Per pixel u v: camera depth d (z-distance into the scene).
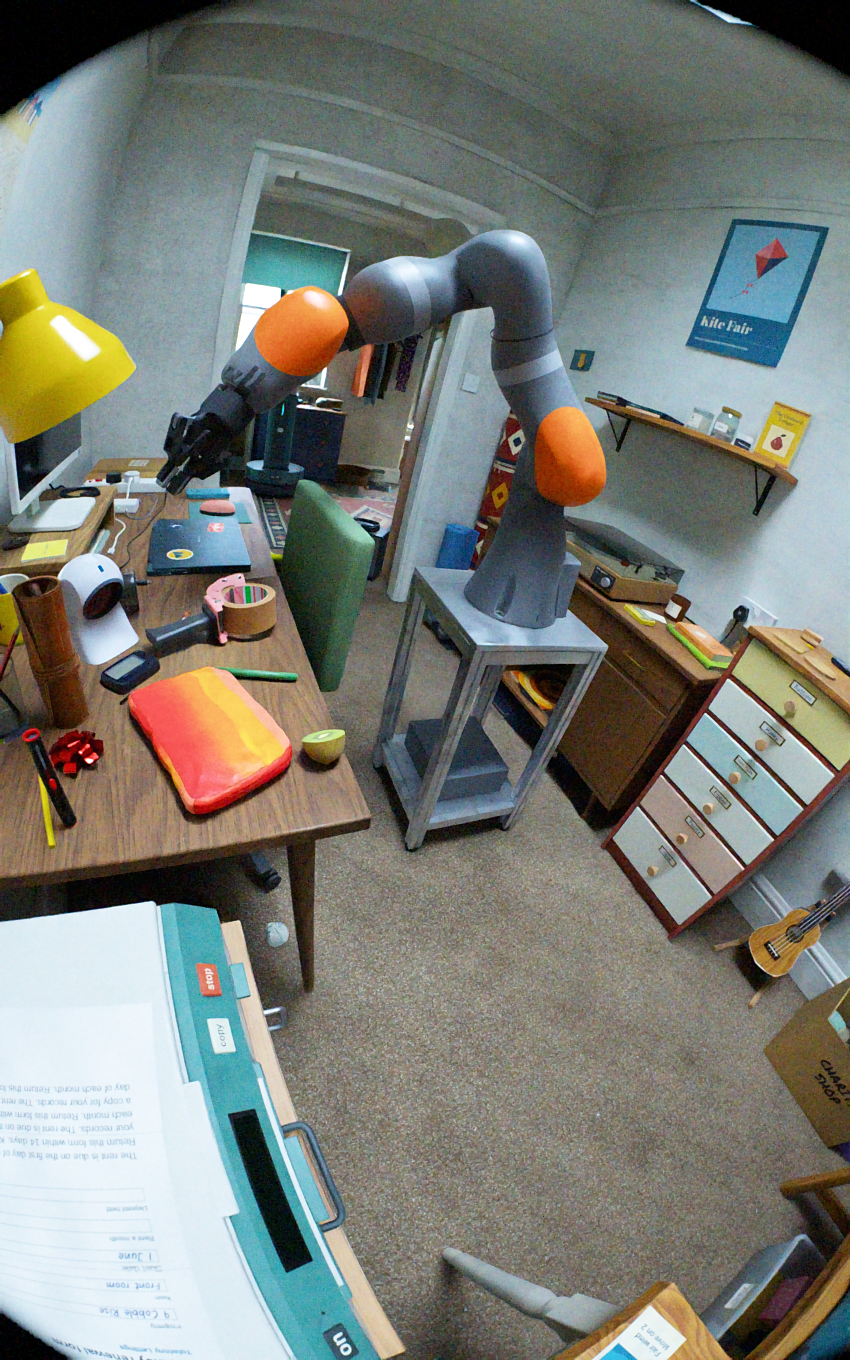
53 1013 0.243
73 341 0.233
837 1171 0.606
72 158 0.427
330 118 0.910
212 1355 0.097
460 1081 0.892
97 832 0.406
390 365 3.784
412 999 1.026
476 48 0.720
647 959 1.258
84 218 0.687
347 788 0.556
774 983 1.254
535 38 0.605
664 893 1.342
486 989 1.090
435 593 1.075
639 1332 0.169
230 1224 0.187
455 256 0.605
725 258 1.117
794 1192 0.669
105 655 0.602
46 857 0.363
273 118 0.837
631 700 1.392
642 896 1.446
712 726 1.169
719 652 1.261
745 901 1.460
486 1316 0.476
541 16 0.460
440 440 2.105
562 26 0.500
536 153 1.234
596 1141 0.820
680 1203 0.700
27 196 0.359
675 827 1.298
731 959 1.308
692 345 1.351
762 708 1.041
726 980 1.240
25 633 0.392
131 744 0.506
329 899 1.179
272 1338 0.123
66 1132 0.184
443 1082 0.882
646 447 1.648
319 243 3.076
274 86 0.719
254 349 0.514
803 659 0.964
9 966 0.251
